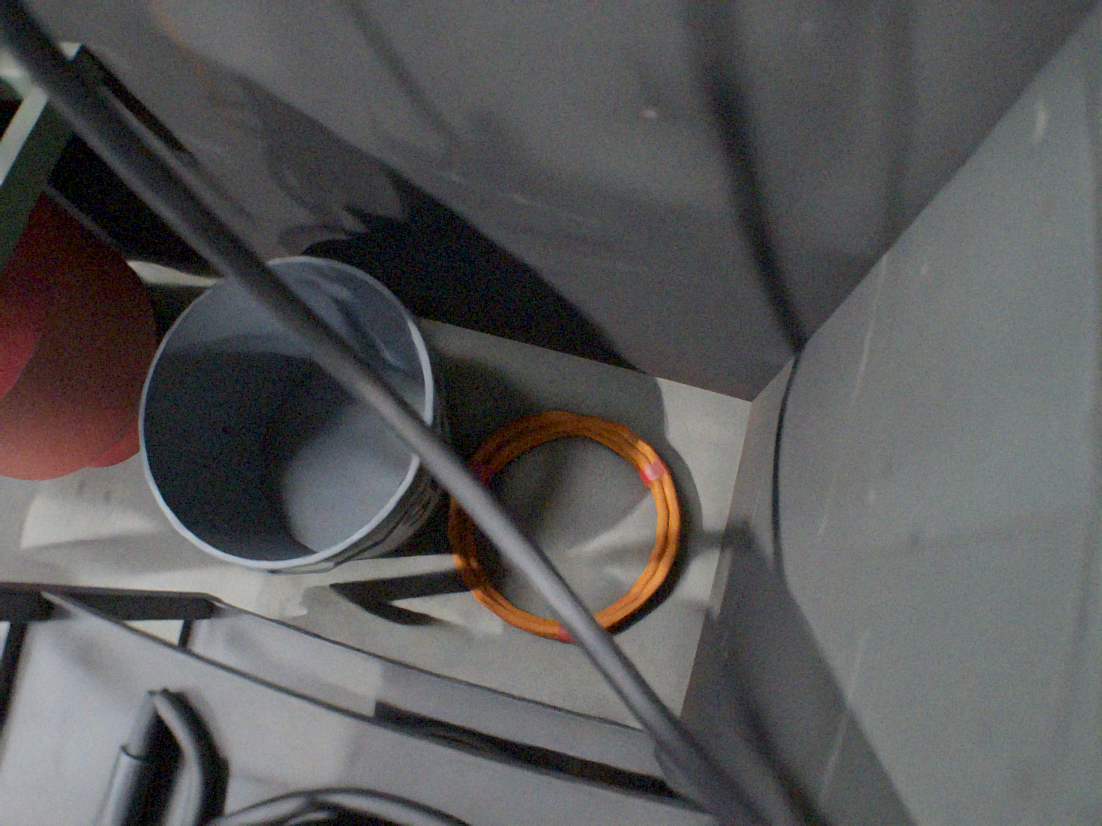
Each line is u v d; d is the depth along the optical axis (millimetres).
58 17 443
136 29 447
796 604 523
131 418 790
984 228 346
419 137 527
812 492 560
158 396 665
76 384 666
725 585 791
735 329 718
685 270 629
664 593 866
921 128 372
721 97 402
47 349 608
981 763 233
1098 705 182
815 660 448
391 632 852
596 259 653
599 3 354
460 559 835
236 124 559
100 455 779
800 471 612
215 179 674
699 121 430
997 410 297
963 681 265
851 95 366
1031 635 229
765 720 512
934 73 329
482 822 440
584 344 879
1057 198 273
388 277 831
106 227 893
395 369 917
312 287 727
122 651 461
